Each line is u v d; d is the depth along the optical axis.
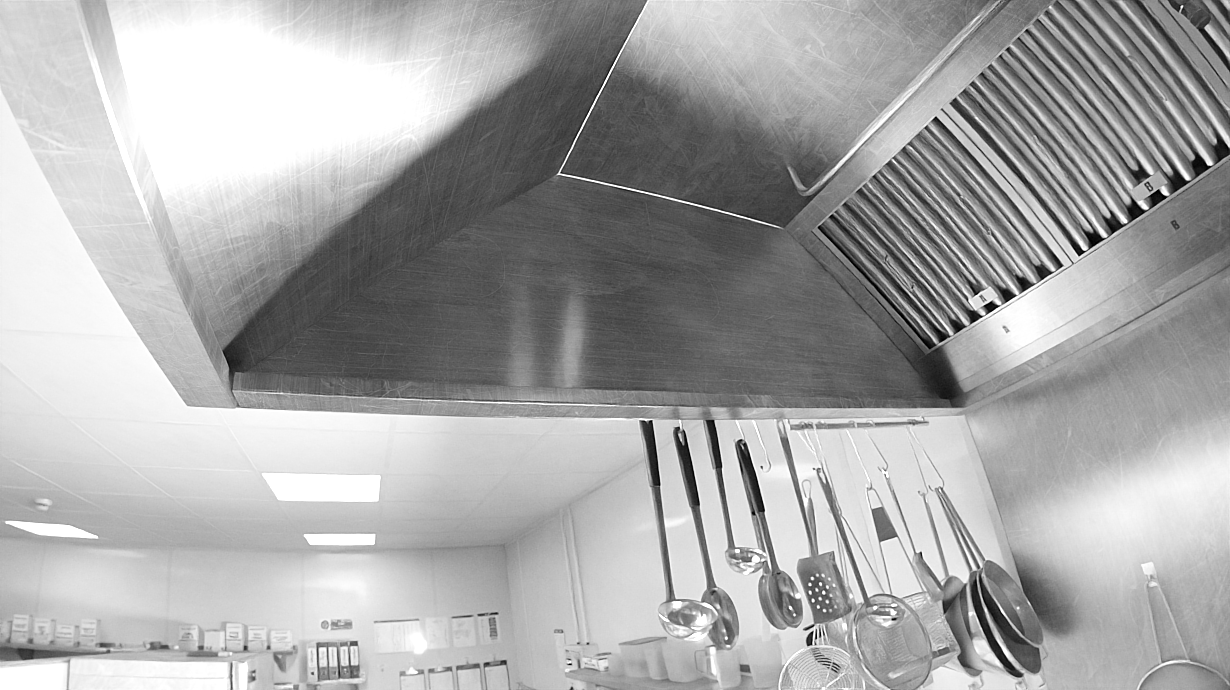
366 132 0.433
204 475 1.998
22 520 2.509
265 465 1.965
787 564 1.689
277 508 2.673
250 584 3.862
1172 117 0.564
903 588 1.264
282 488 2.317
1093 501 0.843
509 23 0.466
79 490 2.018
